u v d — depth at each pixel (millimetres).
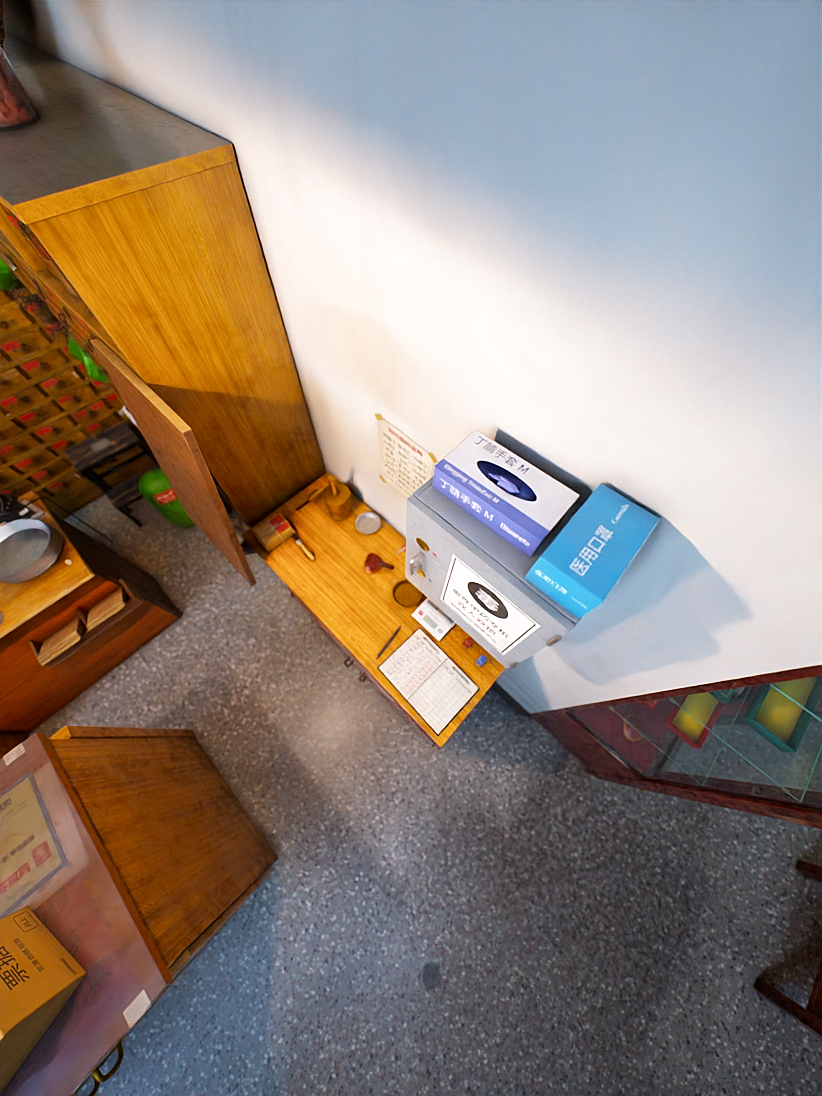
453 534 668
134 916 890
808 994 1513
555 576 560
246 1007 1463
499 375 645
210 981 1495
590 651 1037
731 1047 1441
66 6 831
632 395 508
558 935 1580
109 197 660
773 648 610
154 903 987
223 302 908
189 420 1036
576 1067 1409
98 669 1965
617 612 839
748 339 388
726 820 1783
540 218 450
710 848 1731
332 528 1498
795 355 371
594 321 482
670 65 312
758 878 1683
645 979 1523
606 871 1684
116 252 714
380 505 1459
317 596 1361
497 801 1799
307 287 873
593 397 549
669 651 799
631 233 399
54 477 2291
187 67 694
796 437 412
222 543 1313
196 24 619
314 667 2076
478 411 738
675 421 491
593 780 1849
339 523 1510
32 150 695
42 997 744
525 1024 1458
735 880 1678
